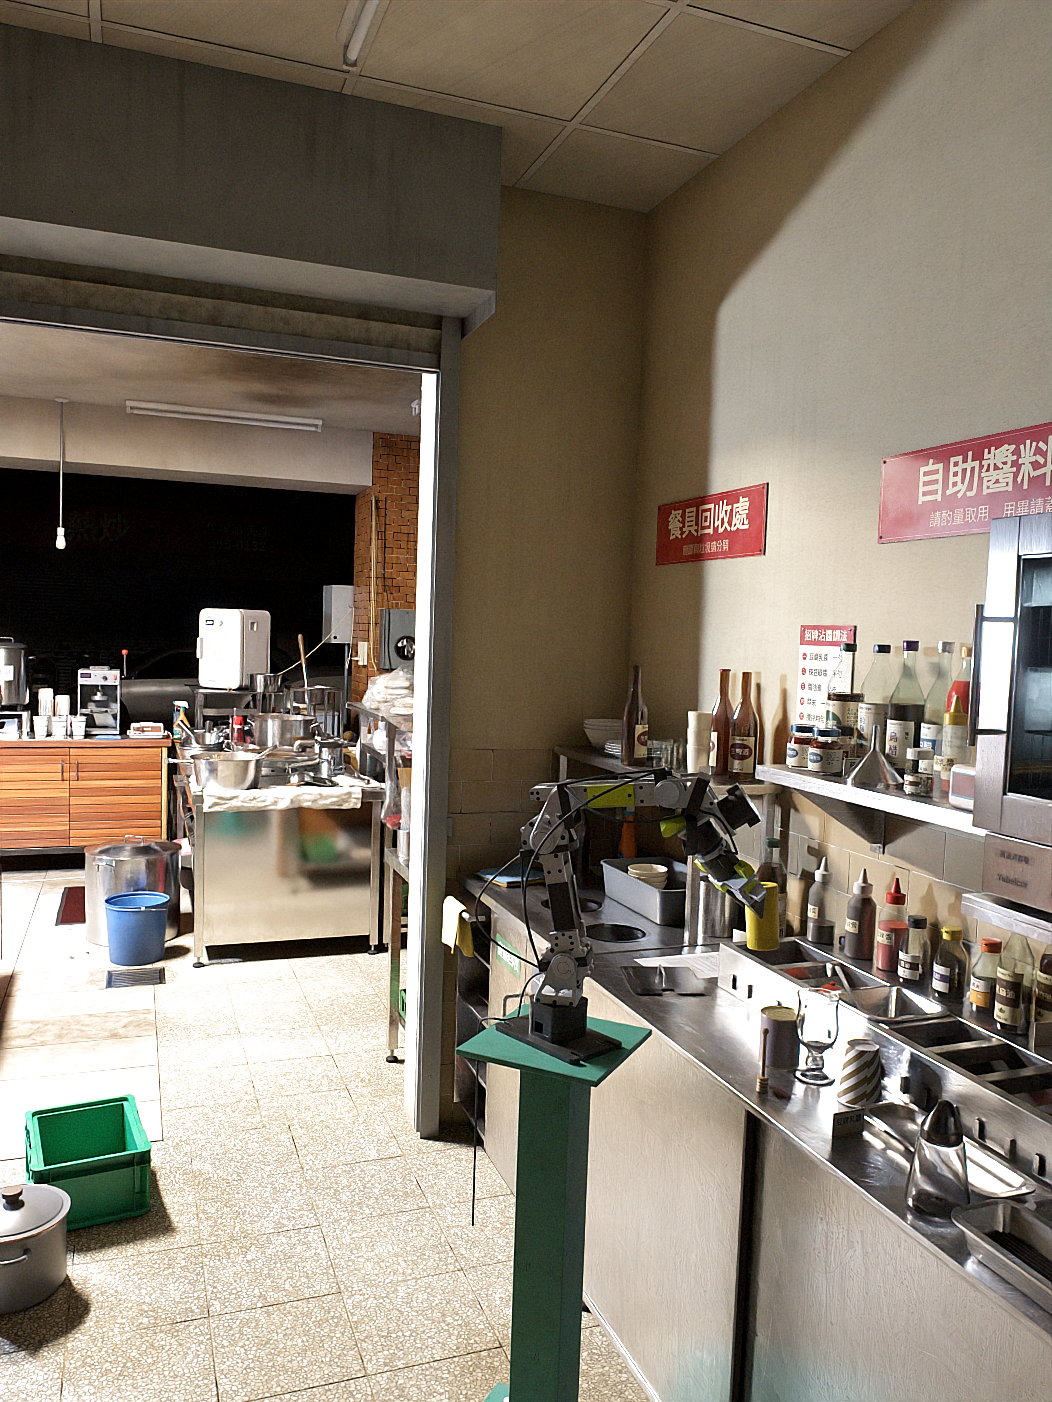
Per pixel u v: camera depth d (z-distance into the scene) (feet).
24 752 21.202
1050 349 6.321
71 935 17.635
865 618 7.922
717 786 8.661
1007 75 6.634
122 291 9.486
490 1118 10.093
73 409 22.333
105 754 21.752
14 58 8.104
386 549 24.957
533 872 10.867
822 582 8.420
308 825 16.694
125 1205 9.335
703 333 10.206
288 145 8.876
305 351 10.072
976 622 4.866
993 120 6.745
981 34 6.840
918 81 7.398
